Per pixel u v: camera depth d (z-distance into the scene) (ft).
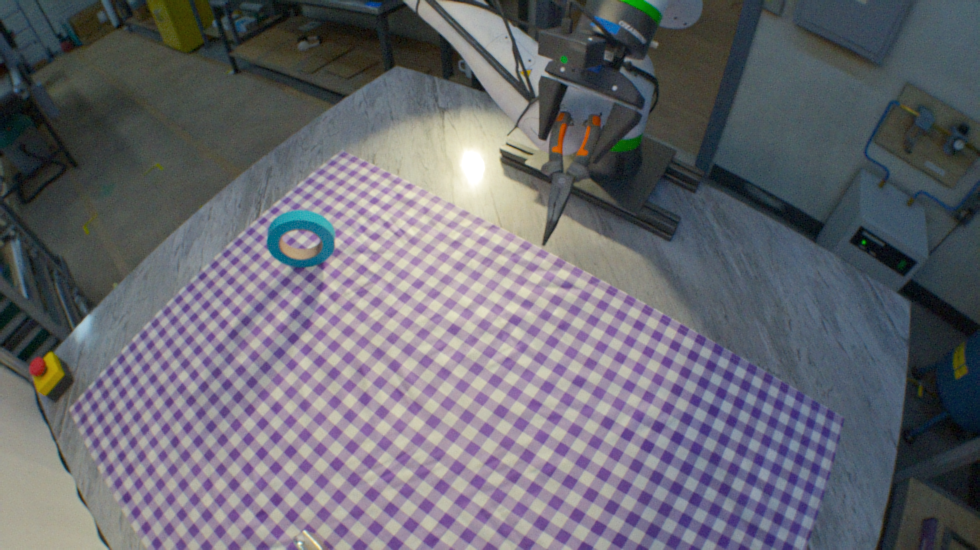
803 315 2.441
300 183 3.249
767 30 4.837
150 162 8.241
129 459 2.005
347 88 7.944
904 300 2.450
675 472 1.973
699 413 2.141
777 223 2.894
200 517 1.854
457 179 3.189
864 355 2.238
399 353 2.415
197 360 2.394
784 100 5.353
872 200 4.620
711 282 2.616
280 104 9.014
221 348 2.443
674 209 2.977
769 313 2.465
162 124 9.164
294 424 2.179
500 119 3.605
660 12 1.635
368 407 2.238
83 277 6.393
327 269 2.760
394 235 2.900
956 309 5.008
